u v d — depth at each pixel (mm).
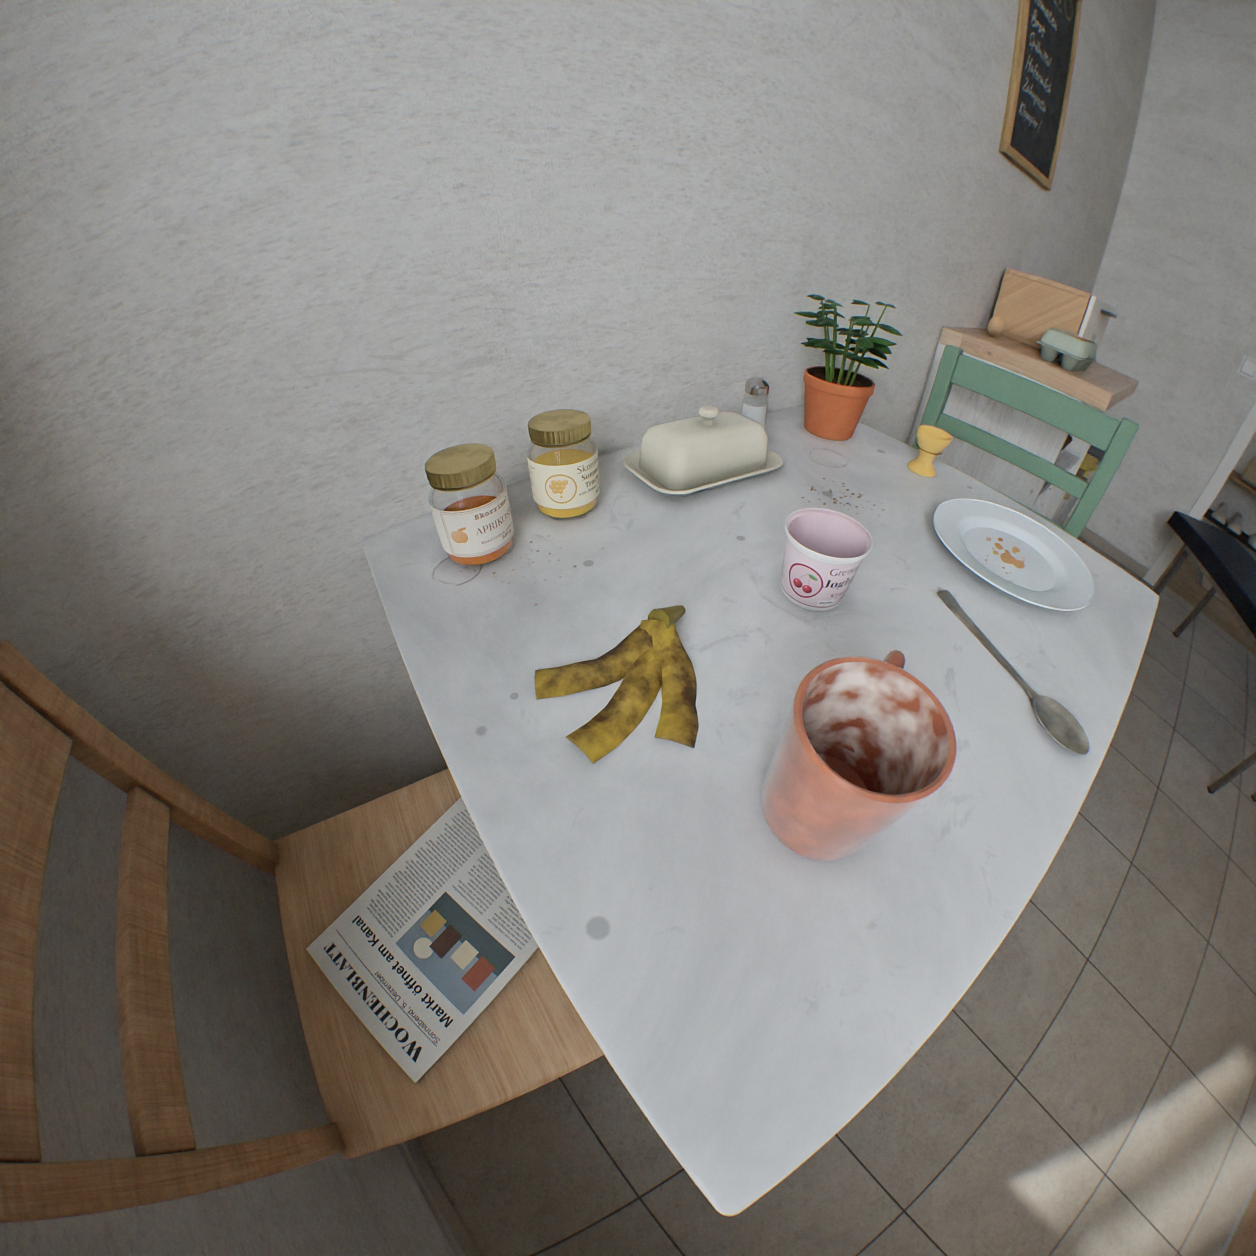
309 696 569
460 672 349
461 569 437
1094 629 365
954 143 525
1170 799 881
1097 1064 513
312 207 271
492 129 297
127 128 146
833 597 373
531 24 239
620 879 244
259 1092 357
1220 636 1310
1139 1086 448
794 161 449
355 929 447
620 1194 502
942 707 204
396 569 441
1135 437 1404
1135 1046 508
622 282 467
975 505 489
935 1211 410
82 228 171
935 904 219
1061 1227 311
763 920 224
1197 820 818
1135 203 927
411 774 786
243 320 296
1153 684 1169
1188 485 1269
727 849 254
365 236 310
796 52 339
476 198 336
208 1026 358
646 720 317
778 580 416
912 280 705
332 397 384
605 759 297
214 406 323
